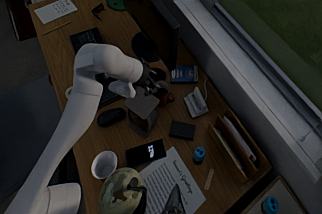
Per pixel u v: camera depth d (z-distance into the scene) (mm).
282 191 1009
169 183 982
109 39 1398
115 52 683
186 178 1000
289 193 1008
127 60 764
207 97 1243
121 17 1518
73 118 601
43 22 1407
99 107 1129
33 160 1231
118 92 799
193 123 1149
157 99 1019
